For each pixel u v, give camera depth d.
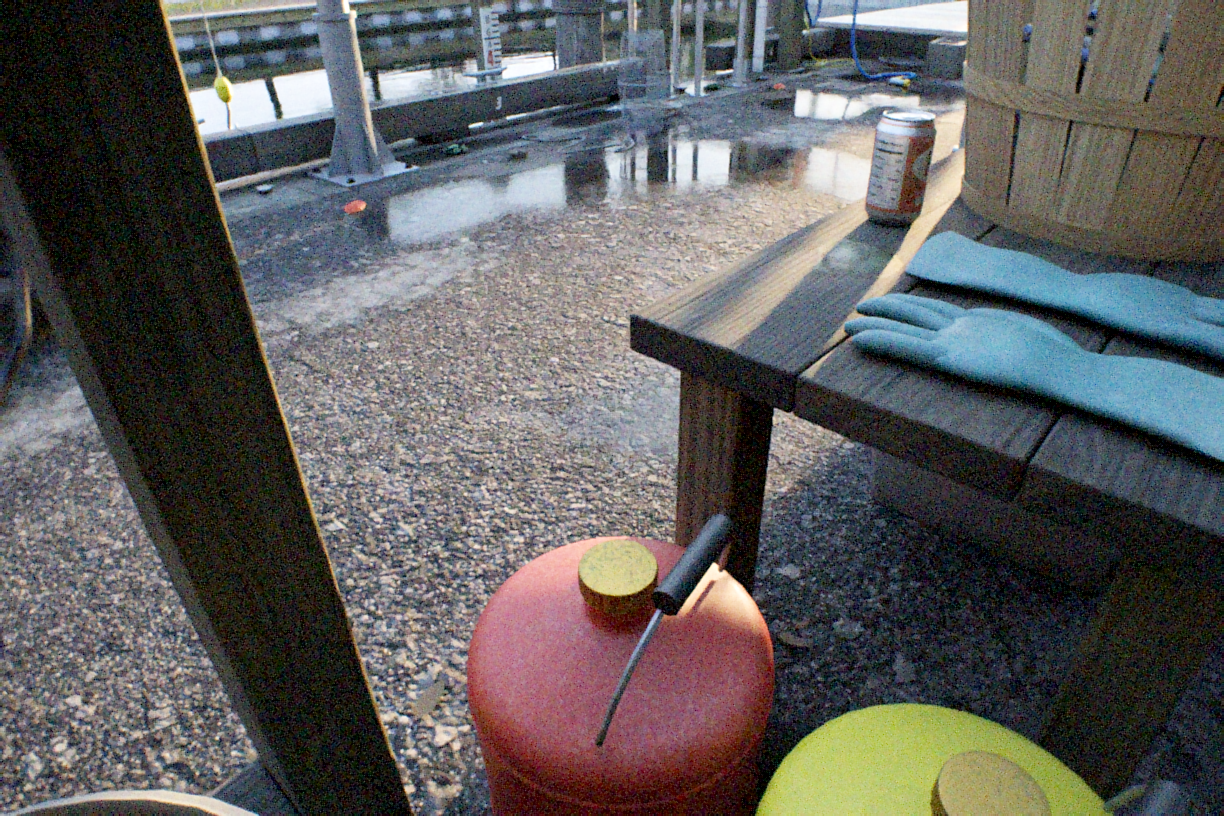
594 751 0.522
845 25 5.074
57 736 0.772
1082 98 0.712
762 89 4.078
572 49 3.764
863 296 0.693
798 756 0.520
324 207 2.362
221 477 0.356
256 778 0.506
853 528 1.040
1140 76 0.671
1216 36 0.625
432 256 1.966
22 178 0.256
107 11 0.257
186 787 0.726
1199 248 0.750
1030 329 0.574
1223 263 0.758
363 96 2.537
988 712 0.786
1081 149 0.740
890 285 0.714
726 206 2.288
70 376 1.450
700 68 3.836
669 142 3.022
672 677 0.558
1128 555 0.493
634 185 2.490
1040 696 0.800
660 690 0.550
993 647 0.859
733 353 0.605
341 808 0.506
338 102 2.511
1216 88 0.650
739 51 4.061
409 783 0.731
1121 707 0.541
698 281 0.729
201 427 0.339
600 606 0.561
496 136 3.162
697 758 0.527
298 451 1.219
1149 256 0.764
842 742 0.520
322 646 0.442
